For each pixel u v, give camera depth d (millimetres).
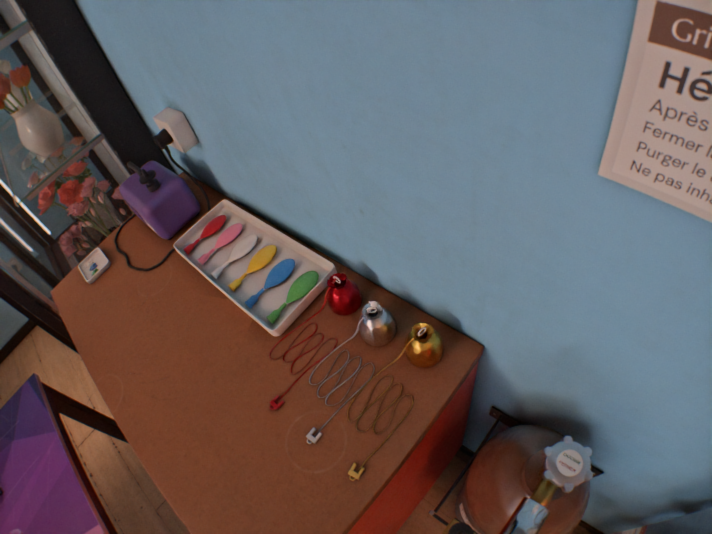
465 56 275
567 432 620
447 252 490
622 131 225
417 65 312
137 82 831
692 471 423
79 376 1801
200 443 582
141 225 977
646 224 262
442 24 266
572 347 442
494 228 397
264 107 531
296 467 536
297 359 649
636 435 469
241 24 421
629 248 289
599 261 324
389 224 537
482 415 865
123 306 807
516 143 302
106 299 833
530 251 382
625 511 703
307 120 485
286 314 707
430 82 317
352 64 360
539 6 208
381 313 598
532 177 315
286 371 639
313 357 646
